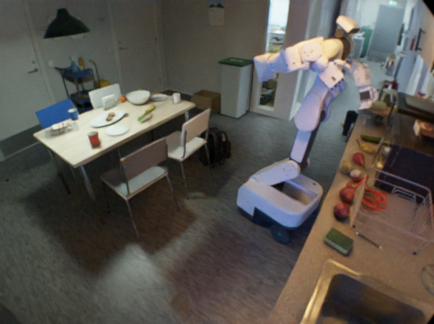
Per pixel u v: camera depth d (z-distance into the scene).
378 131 1.638
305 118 1.469
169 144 2.363
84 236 2.000
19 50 2.673
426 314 0.608
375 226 0.939
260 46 3.498
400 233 0.900
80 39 3.284
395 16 7.672
